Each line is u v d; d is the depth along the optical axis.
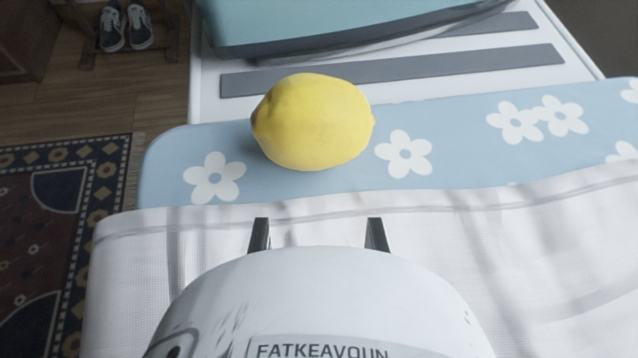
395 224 0.183
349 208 0.187
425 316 0.059
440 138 0.215
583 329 0.159
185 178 0.196
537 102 0.232
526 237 0.181
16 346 0.922
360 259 0.068
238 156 0.205
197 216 0.180
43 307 0.973
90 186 1.172
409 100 0.252
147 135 1.296
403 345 0.052
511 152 0.210
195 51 0.271
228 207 0.184
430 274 0.072
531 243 0.179
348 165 0.203
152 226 0.175
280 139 0.161
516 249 0.177
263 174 0.199
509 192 0.194
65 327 0.948
